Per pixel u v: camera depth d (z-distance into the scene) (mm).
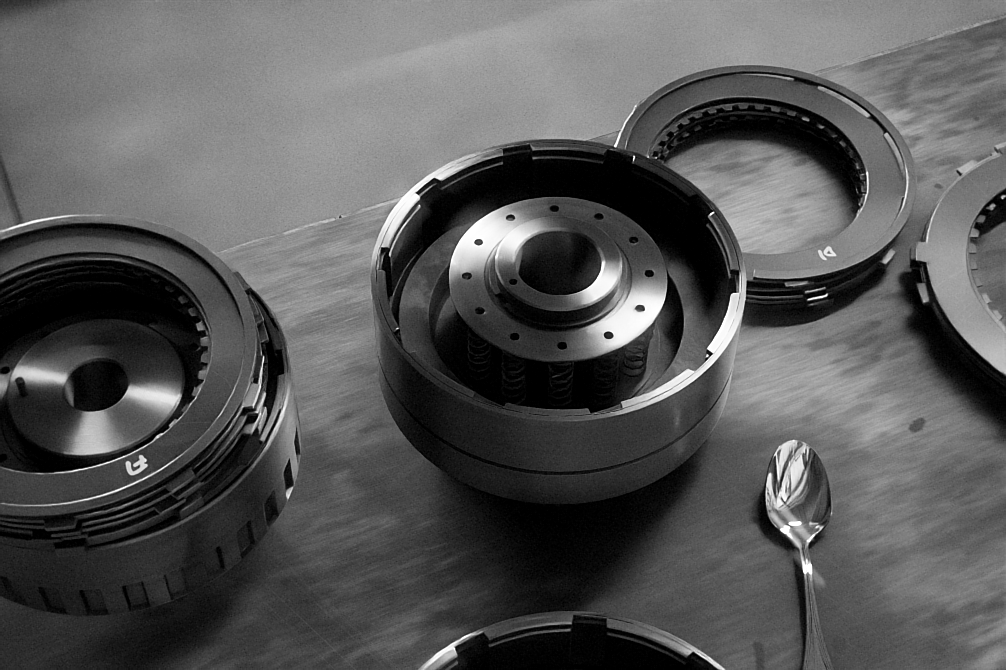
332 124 2315
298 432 786
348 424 850
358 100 2347
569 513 816
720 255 809
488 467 770
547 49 2418
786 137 985
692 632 775
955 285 882
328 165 2264
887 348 884
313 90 2359
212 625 775
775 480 816
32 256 770
